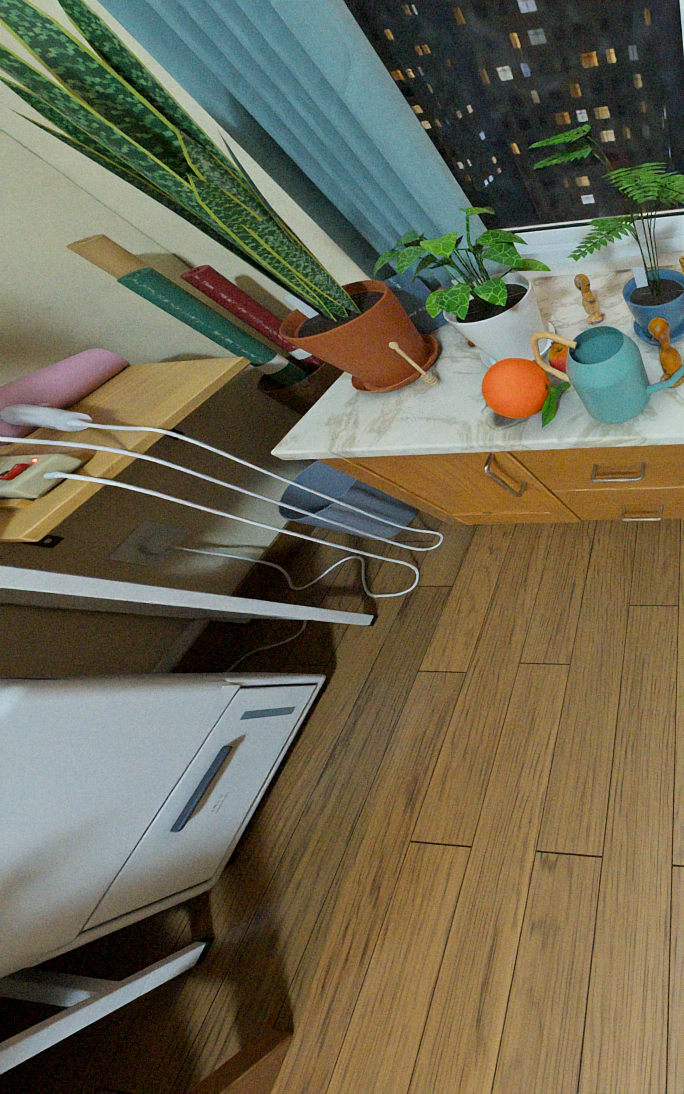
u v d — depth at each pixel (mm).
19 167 658
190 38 480
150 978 528
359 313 592
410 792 682
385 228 710
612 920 560
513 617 862
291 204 742
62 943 470
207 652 850
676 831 612
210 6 470
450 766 700
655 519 793
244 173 452
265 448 990
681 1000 509
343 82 509
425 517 1070
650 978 523
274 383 980
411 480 743
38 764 460
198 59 516
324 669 836
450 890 599
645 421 540
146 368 683
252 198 460
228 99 548
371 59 522
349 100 522
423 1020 522
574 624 837
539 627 841
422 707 767
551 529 998
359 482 902
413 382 667
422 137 603
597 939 550
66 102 343
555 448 554
